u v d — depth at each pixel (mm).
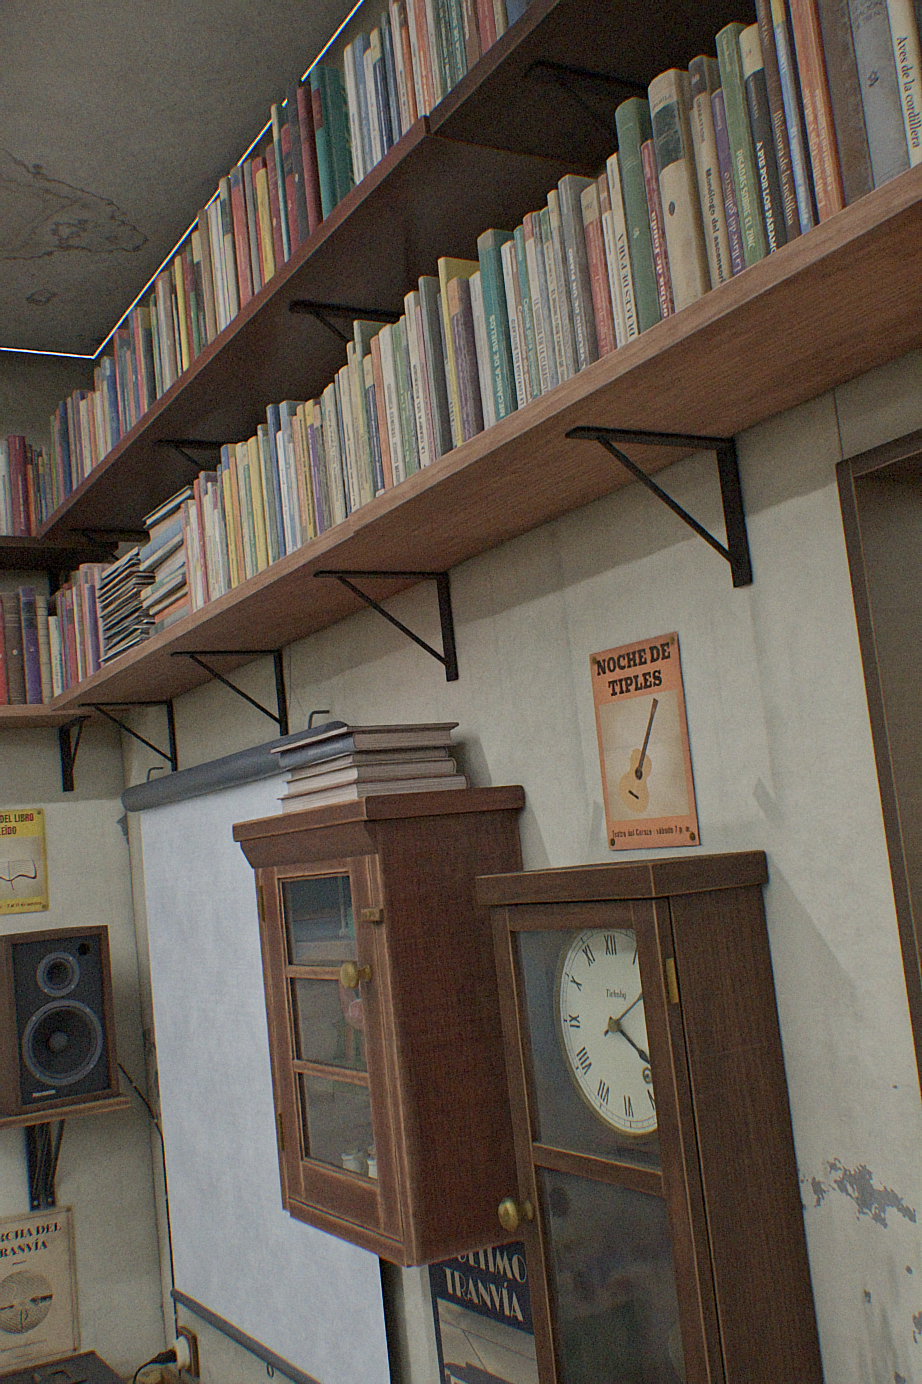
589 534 1663
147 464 2553
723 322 1104
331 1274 2291
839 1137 1339
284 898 1982
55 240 2811
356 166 1710
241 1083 2624
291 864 1938
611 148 1567
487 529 1723
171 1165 2977
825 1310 1362
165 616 2436
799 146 1059
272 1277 2515
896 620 1284
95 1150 3157
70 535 2997
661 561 1547
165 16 2126
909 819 1253
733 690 1450
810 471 1346
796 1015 1384
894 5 968
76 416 2842
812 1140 1370
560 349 1330
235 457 2067
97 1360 2948
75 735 3276
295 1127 1952
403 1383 2150
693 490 1496
